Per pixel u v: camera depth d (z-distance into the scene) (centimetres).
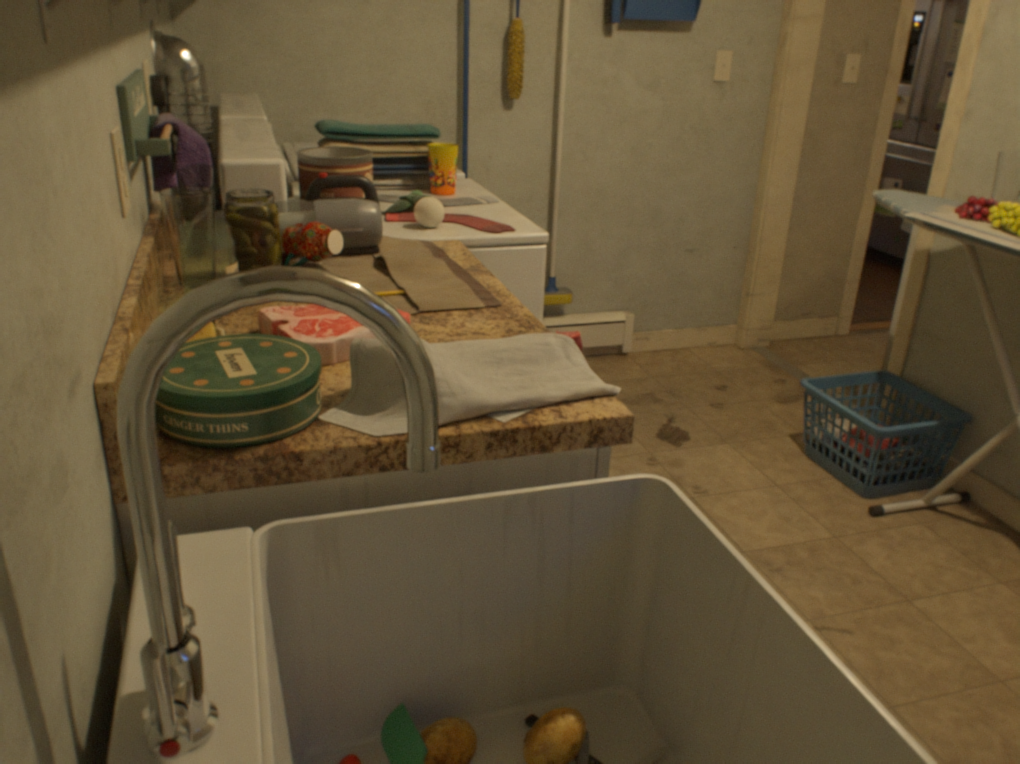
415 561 99.2
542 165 338.1
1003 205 219.7
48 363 68.2
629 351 375.1
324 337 117.5
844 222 391.1
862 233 394.8
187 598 80.5
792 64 344.8
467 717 108.9
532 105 327.7
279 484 96.0
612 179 349.2
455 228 194.1
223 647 74.5
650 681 109.7
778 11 342.3
